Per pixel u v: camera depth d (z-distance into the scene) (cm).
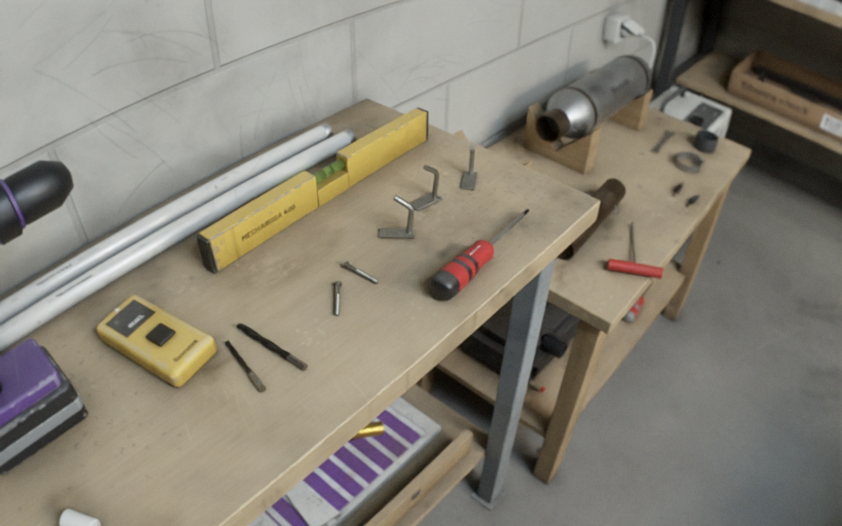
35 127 64.3
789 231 217.4
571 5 143.6
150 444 55.3
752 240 212.9
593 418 157.9
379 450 126.5
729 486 140.9
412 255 75.3
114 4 64.5
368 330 66.4
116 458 53.9
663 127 151.0
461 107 129.2
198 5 73.2
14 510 48.9
